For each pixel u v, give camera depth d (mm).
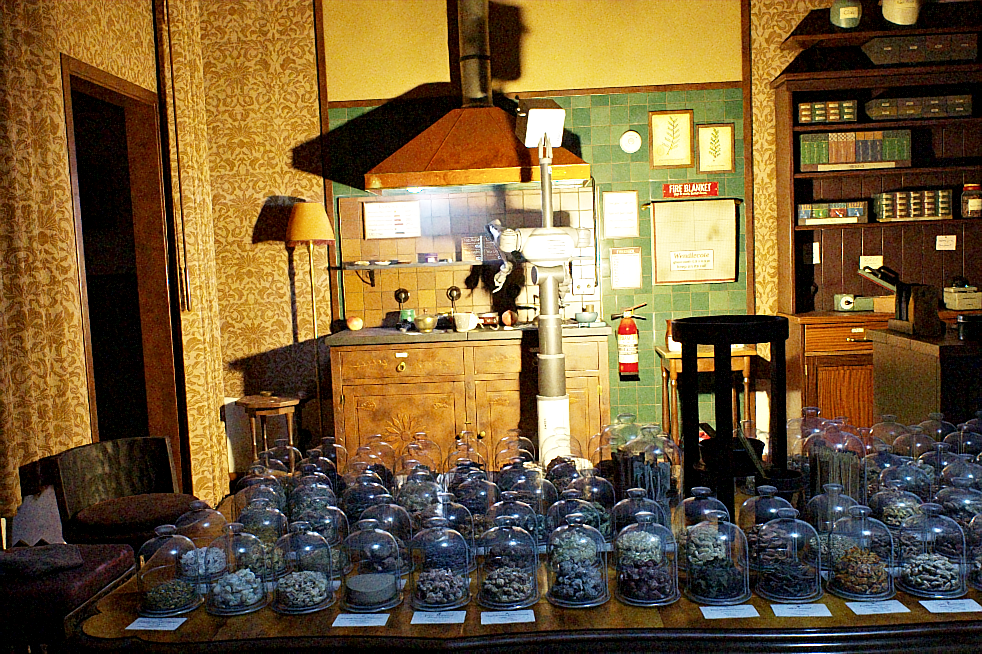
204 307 4860
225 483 5102
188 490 4830
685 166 5065
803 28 4994
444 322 4975
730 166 5063
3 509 3036
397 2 5066
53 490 3509
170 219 4670
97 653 1290
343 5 5079
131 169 4641
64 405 3516
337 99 5127
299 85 5129
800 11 4987
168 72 4646
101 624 1354
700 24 5013
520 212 5123
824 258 5076
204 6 5109
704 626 1255
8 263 3196
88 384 3795
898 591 1349
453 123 4733
